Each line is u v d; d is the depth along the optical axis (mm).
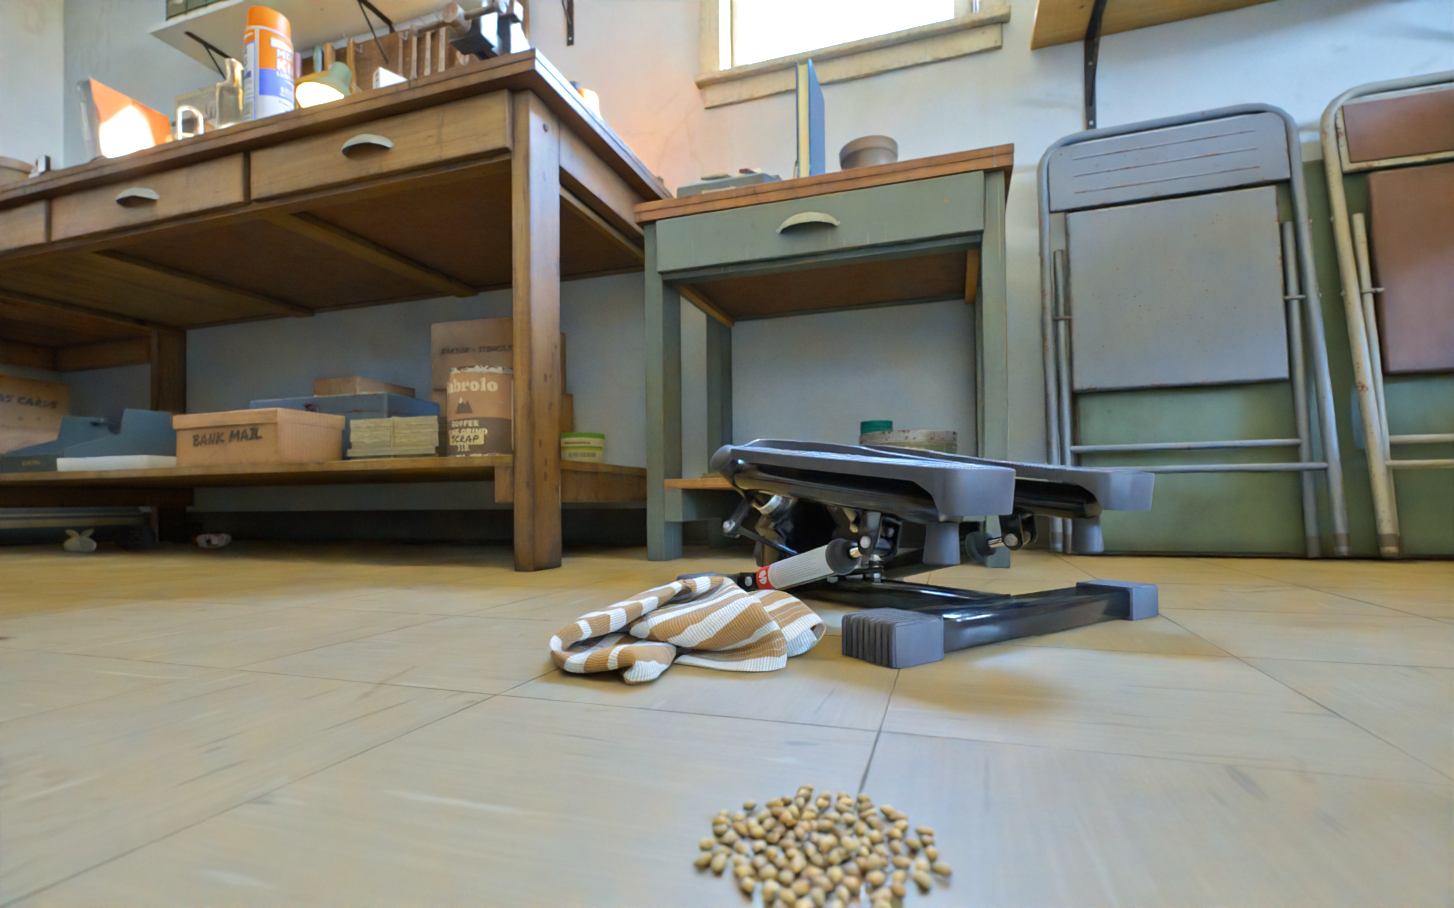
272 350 2210
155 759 306
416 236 1538
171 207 1381
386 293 1951
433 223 1468
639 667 416
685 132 1756
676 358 1362
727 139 1720
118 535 1847
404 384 2038
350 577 1069
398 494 2042
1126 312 1311
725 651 479
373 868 213
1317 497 1201
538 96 1157
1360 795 257
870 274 1358
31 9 2477
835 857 206
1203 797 257
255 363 2234
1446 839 224
